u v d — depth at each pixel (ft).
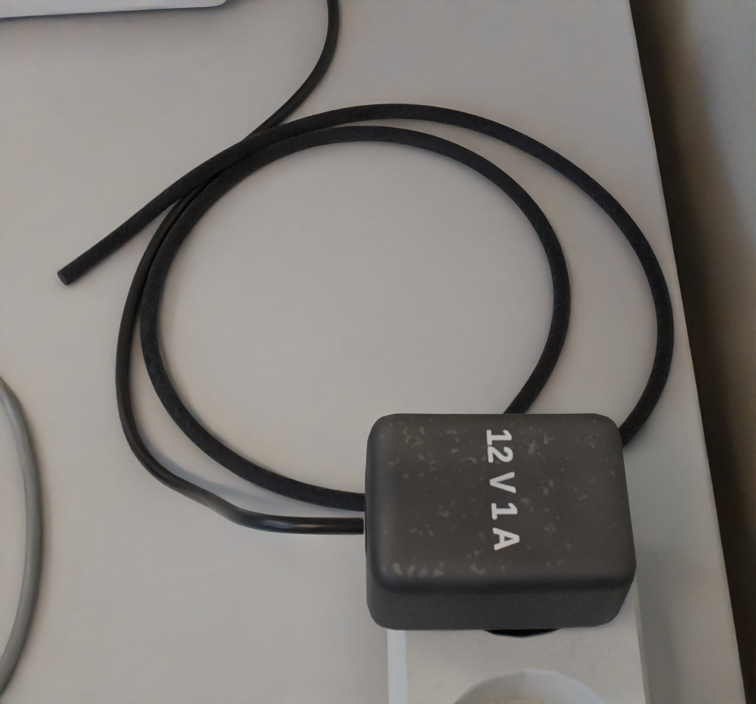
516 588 0.910
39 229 1.342
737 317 1.471
